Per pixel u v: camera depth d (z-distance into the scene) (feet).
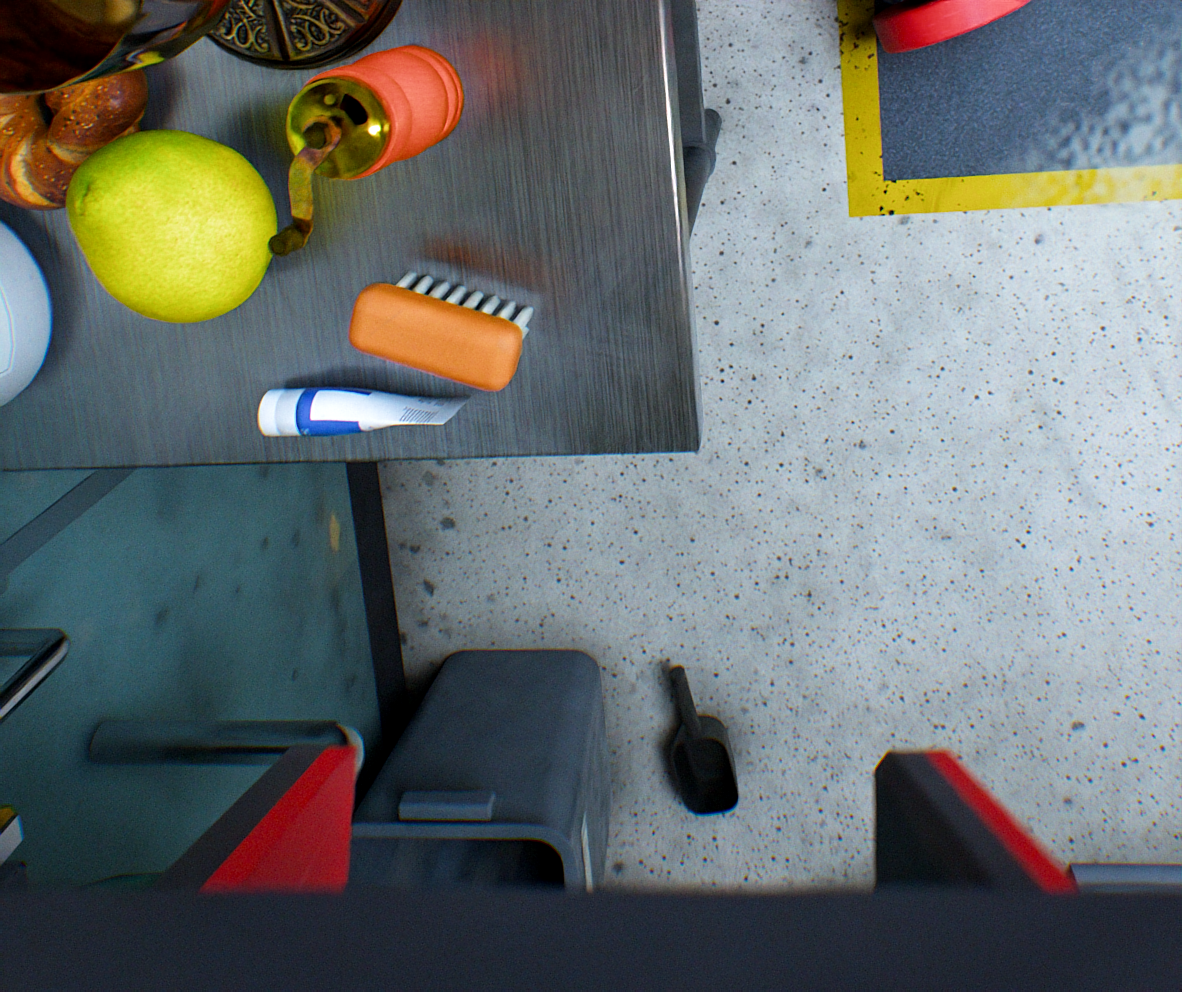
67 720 2.879
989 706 4.965
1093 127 4.496
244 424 1.899
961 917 0.185
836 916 0.185
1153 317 4.600
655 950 0.174
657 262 1.774
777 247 4.718
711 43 4.604
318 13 1.688
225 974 0.165
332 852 0.347
